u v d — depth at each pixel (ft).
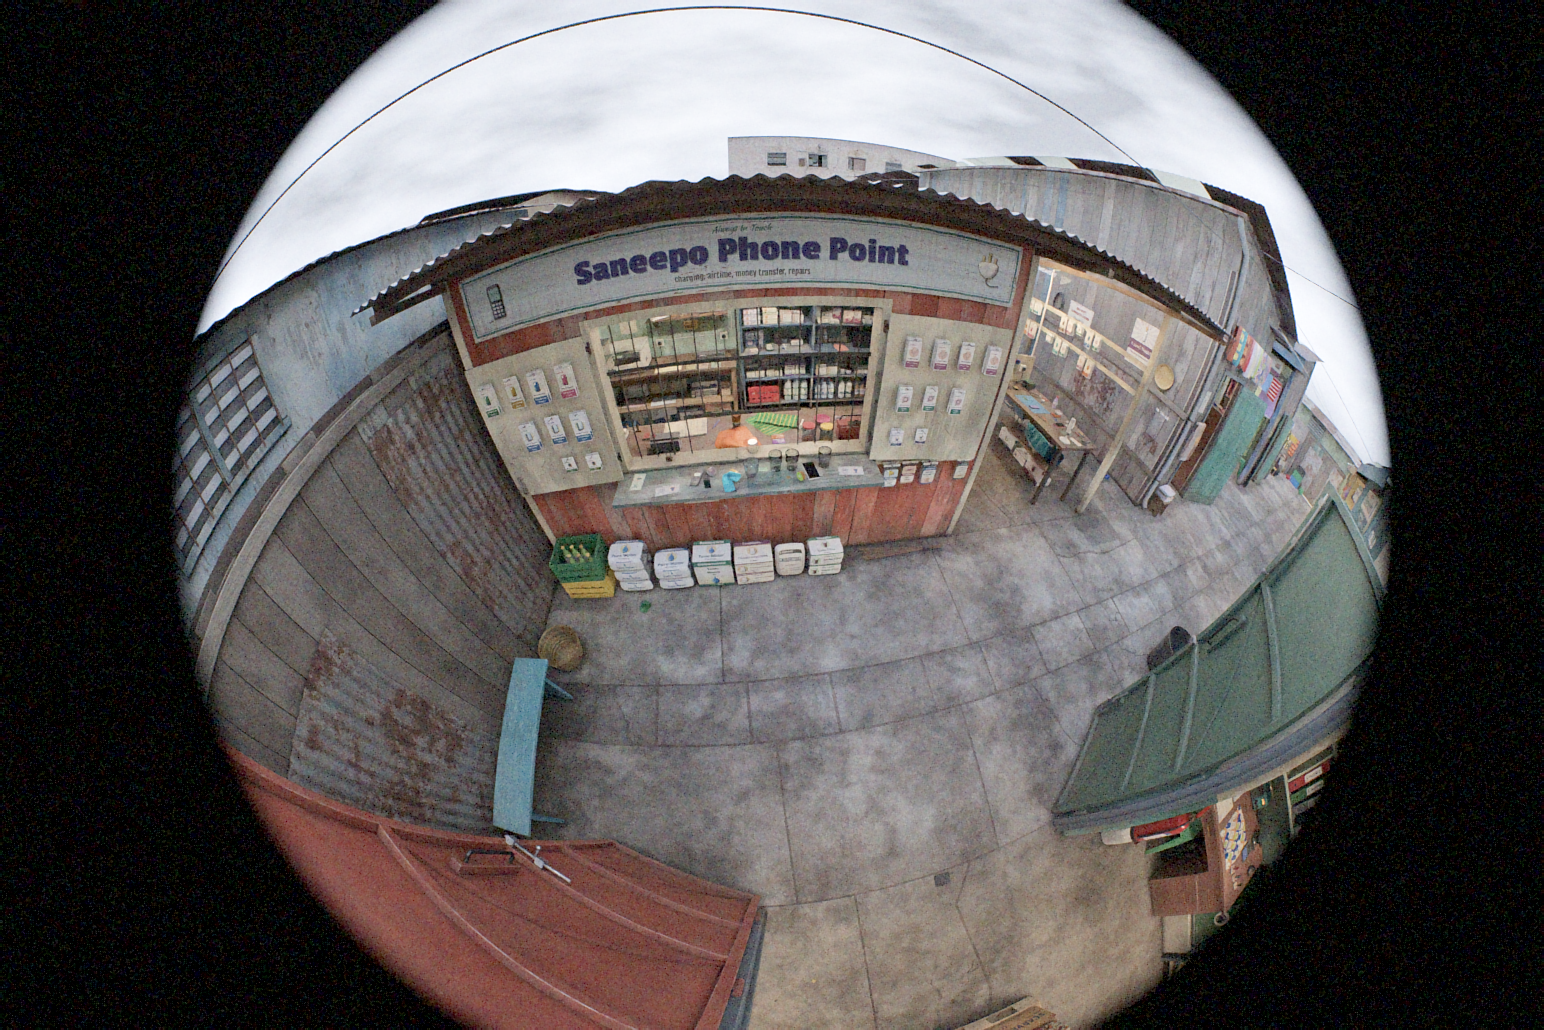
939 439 7.180
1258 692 1.442
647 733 6.430
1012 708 6.495
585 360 5.283
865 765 6.010
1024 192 12.430
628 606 8.633
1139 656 6.686
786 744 6.391
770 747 6.345
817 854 4.744
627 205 2.940
